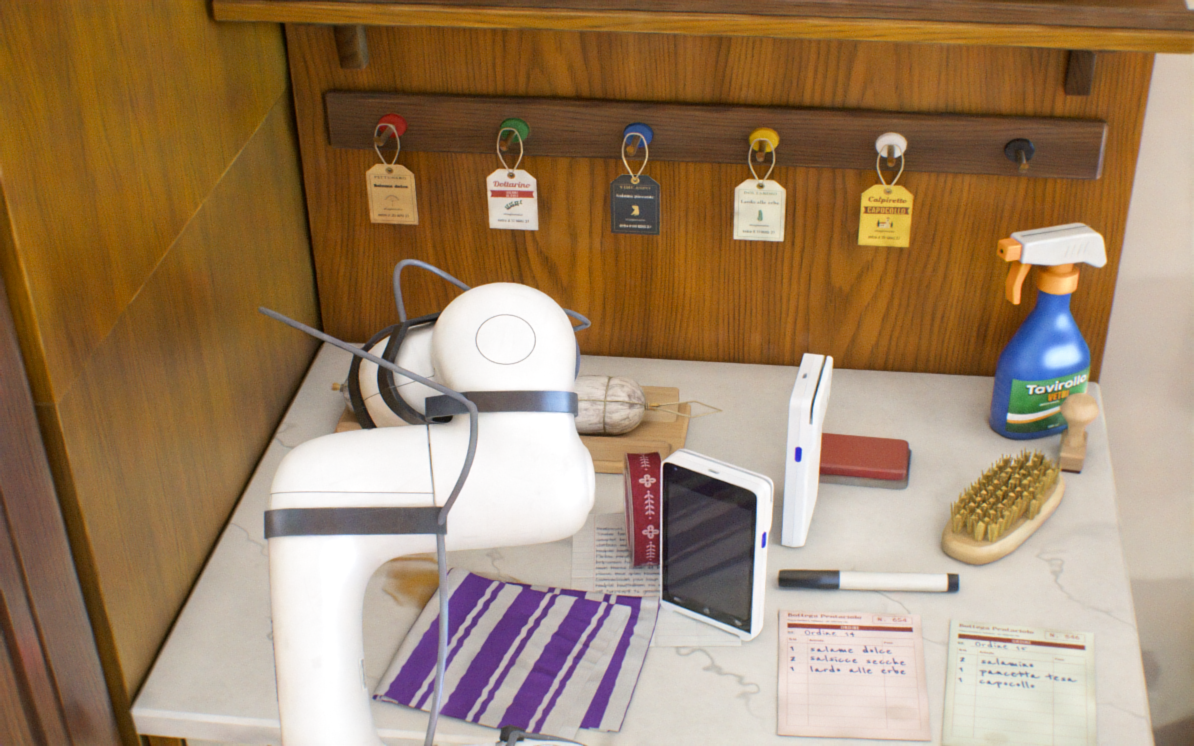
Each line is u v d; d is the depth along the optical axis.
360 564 1.019
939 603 1.459
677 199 1.679
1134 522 1.862
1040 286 1.578
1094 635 1.422
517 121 1.630
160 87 1.353
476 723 1.350
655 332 1.771
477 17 1.410
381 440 1.027
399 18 1.418
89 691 1.319
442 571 1.000
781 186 1.657
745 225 1.638
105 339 1.285
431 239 1.740
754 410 1.704
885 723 1.340
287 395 1.730
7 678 1.238
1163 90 1.576
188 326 1.450
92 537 1.286
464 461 1.017
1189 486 1.826
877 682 1.379
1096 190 1.618
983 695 1.364
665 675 1.392
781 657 1.406
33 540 1.217
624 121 1.620
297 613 0.997
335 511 1.004
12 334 1.147
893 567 1.500
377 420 1.179
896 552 1.517
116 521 1.329
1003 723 1.337
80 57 1.207
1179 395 1.762
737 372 1.761
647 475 1.452
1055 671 1.385
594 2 1.390
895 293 1.709
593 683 1.381
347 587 1.012
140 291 1.344
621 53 1.598
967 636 1.422
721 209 1.680
